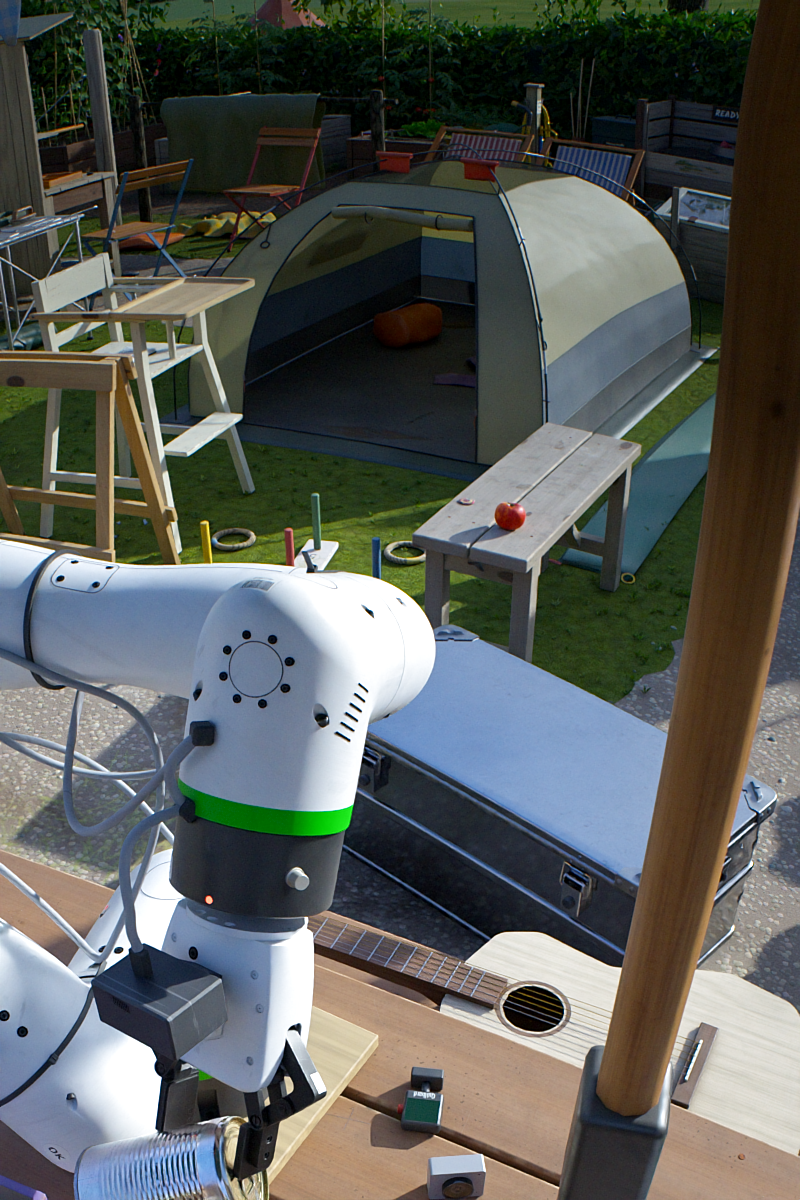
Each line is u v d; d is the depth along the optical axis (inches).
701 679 17.72
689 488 142.12
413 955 63.71
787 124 10.32
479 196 131.86
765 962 91.17
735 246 12.13
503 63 288.84
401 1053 49.65
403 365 172.96
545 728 87.38
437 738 87.02
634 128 271.39
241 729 25.81
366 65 307.67
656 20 264.50
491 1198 45.35
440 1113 47.00
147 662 31.50
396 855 95.65
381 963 63.48
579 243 142.55
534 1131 47.04
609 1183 27.93
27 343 188.63
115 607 31.11
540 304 130.98
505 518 98.60
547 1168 46.01
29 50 337.01
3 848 103.24
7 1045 35.17
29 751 36.33
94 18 286.68
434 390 164.92
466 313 193.28
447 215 178.71
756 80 10.23
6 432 164.45
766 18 9.81
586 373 146.16
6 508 134.62
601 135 278.30
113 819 29.52
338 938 64.70
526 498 104.18
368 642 25.90
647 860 21.31
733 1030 60.26
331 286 171.64
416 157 260.59
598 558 128.98
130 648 31.39
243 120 216.68
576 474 107.73
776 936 92.79
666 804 20.03
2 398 175.33
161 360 121.95
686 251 201.28
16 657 32.17
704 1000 61.53
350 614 25.37
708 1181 45.25
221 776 26.44
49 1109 36.36
